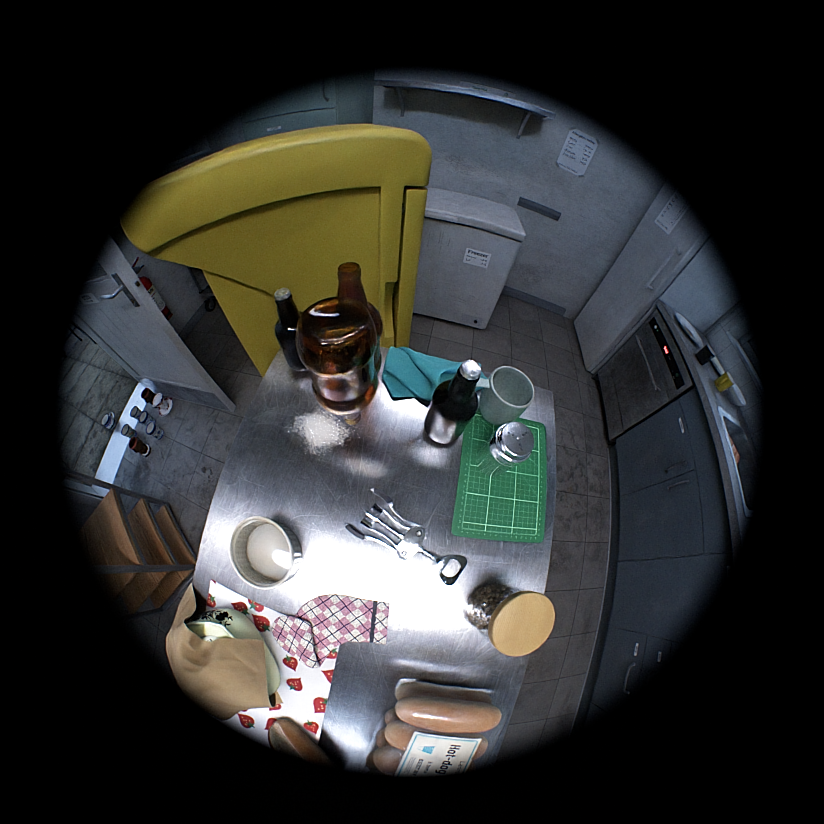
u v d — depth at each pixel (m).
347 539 0.377
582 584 1.123
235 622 0.244
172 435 1.258
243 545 0.332
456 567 0.372
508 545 0.393
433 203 1.120
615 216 1.099
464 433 0.471
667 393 0.960
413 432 0.466
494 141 0.952
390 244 0.534
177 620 0.218
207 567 0.315
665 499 0.857
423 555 0.377
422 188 0.420
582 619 1.021
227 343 1.605
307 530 0.375
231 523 0.358
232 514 0.365
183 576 0.871
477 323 1.754
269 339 0.739
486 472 0.433
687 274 0.762
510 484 0.437
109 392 1.301
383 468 0.433
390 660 0.293
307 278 0.574
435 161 1.176
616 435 1.379
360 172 0.349
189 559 0.922
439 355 1.699
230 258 0.435
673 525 0.755
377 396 0.490
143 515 0.807
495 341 1.818
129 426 1.125
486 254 1.257
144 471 1.119
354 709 0.240
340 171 0.336
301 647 0.269
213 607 0.284
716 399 0.678
